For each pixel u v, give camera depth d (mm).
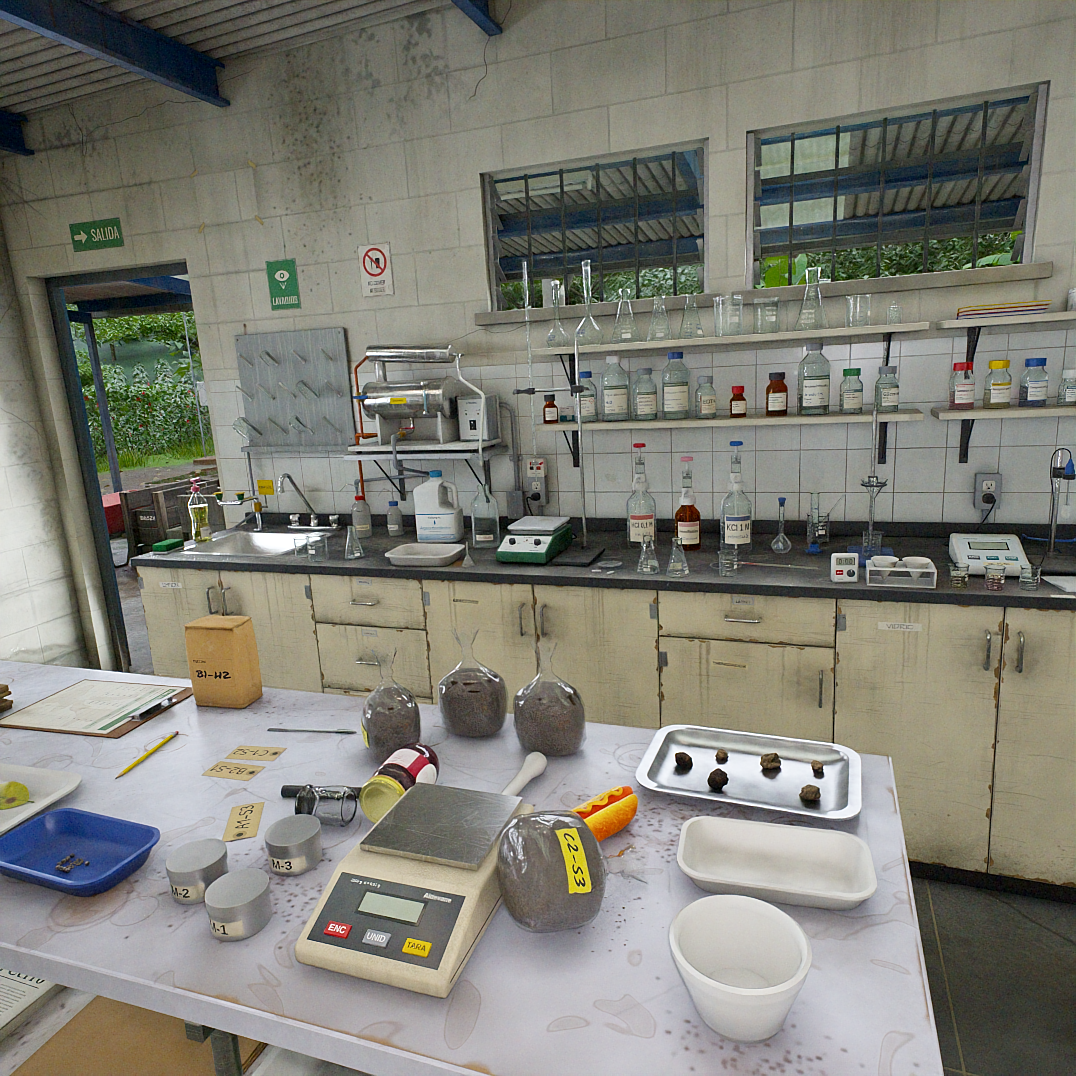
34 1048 1583
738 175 2627
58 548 4059
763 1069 735
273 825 1086
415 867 937
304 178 3176
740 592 2246
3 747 1490
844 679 2219
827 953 868
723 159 2632
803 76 2503
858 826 1089
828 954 866
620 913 945
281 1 2741
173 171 3379
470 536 3078
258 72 3143
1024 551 2412
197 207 3378
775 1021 748
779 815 1124
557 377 2988
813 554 2516
